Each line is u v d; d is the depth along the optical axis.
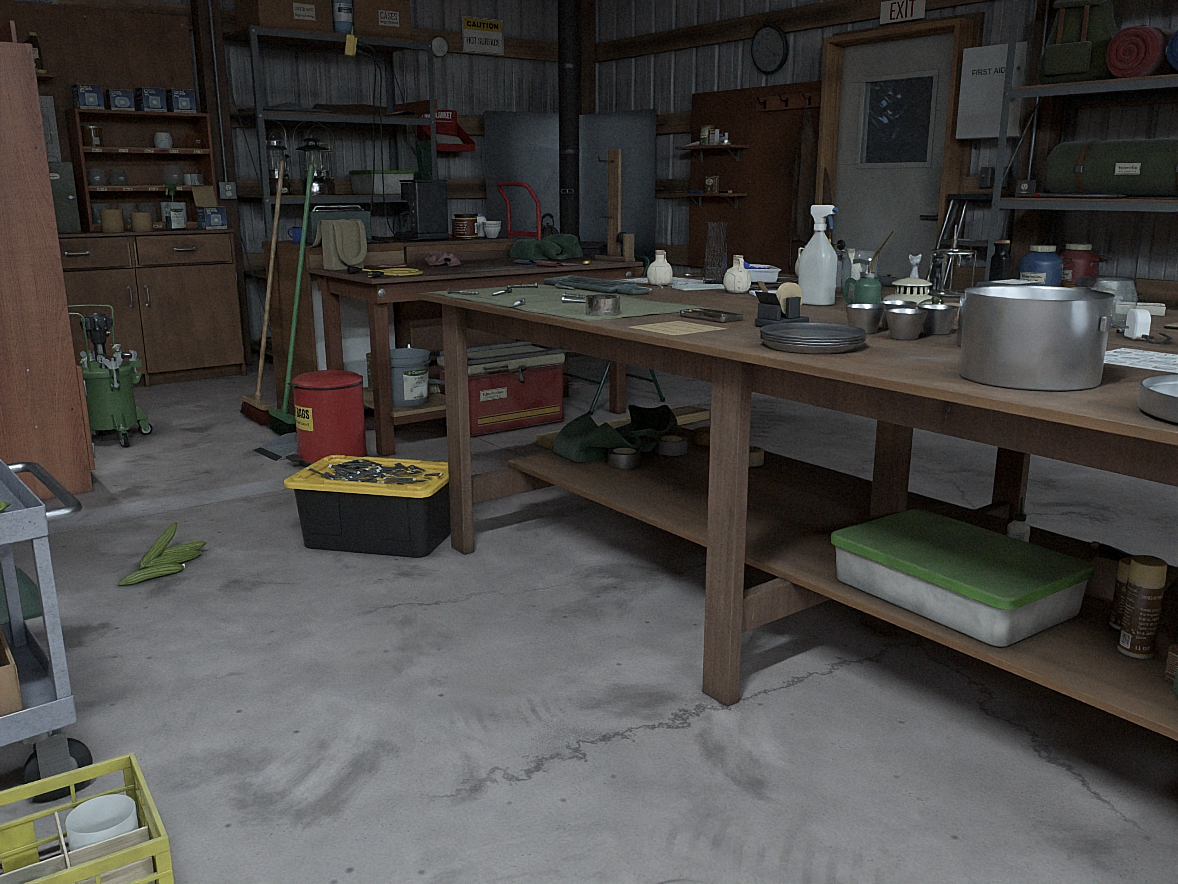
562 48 7.078
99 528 3.492
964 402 1.597
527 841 1.828
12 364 3.658
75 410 3.820
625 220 7.607
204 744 2.147
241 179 6.492
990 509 2.908
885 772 2.039
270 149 6.088
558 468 3.268
